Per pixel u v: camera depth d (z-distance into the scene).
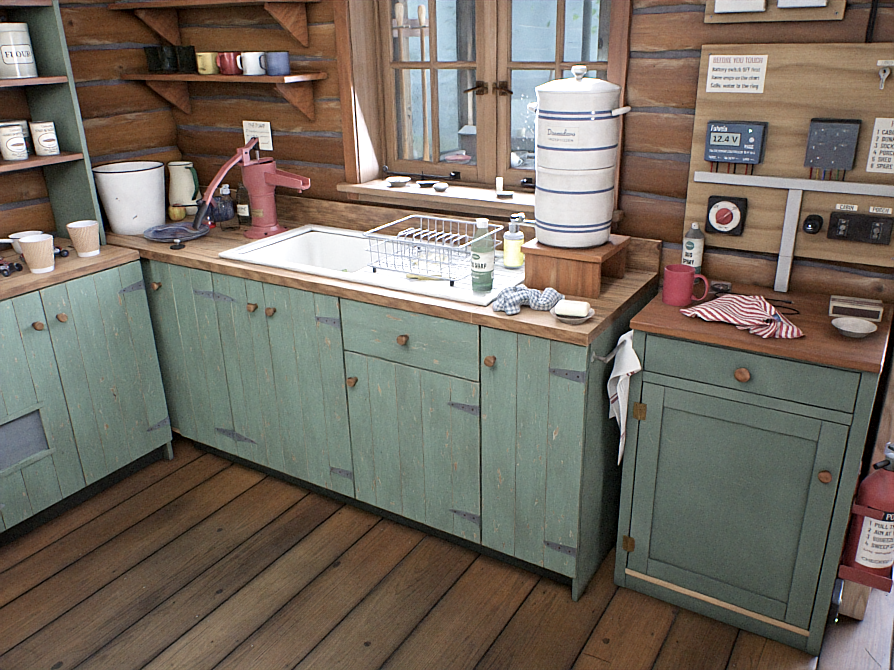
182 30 3.115
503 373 2.094
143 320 2.809
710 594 2.157
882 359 1.721
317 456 2.641
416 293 2.217
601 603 2.254
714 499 2.056
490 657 2.070
